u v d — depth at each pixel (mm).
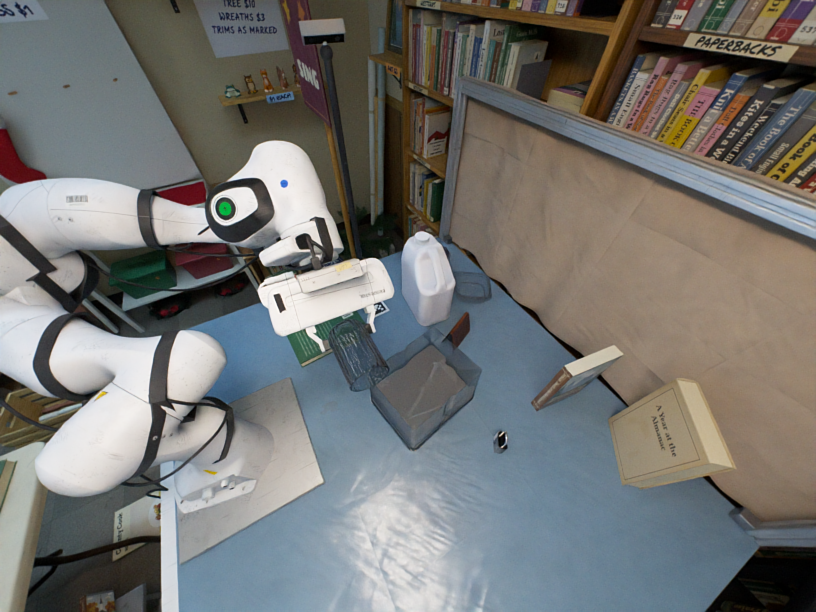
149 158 1679
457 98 846
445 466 686
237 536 610
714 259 514
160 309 2171
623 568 566
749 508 617
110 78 1409
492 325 944
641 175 554
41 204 407
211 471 575
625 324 711
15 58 1246
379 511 633
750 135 487
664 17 520
